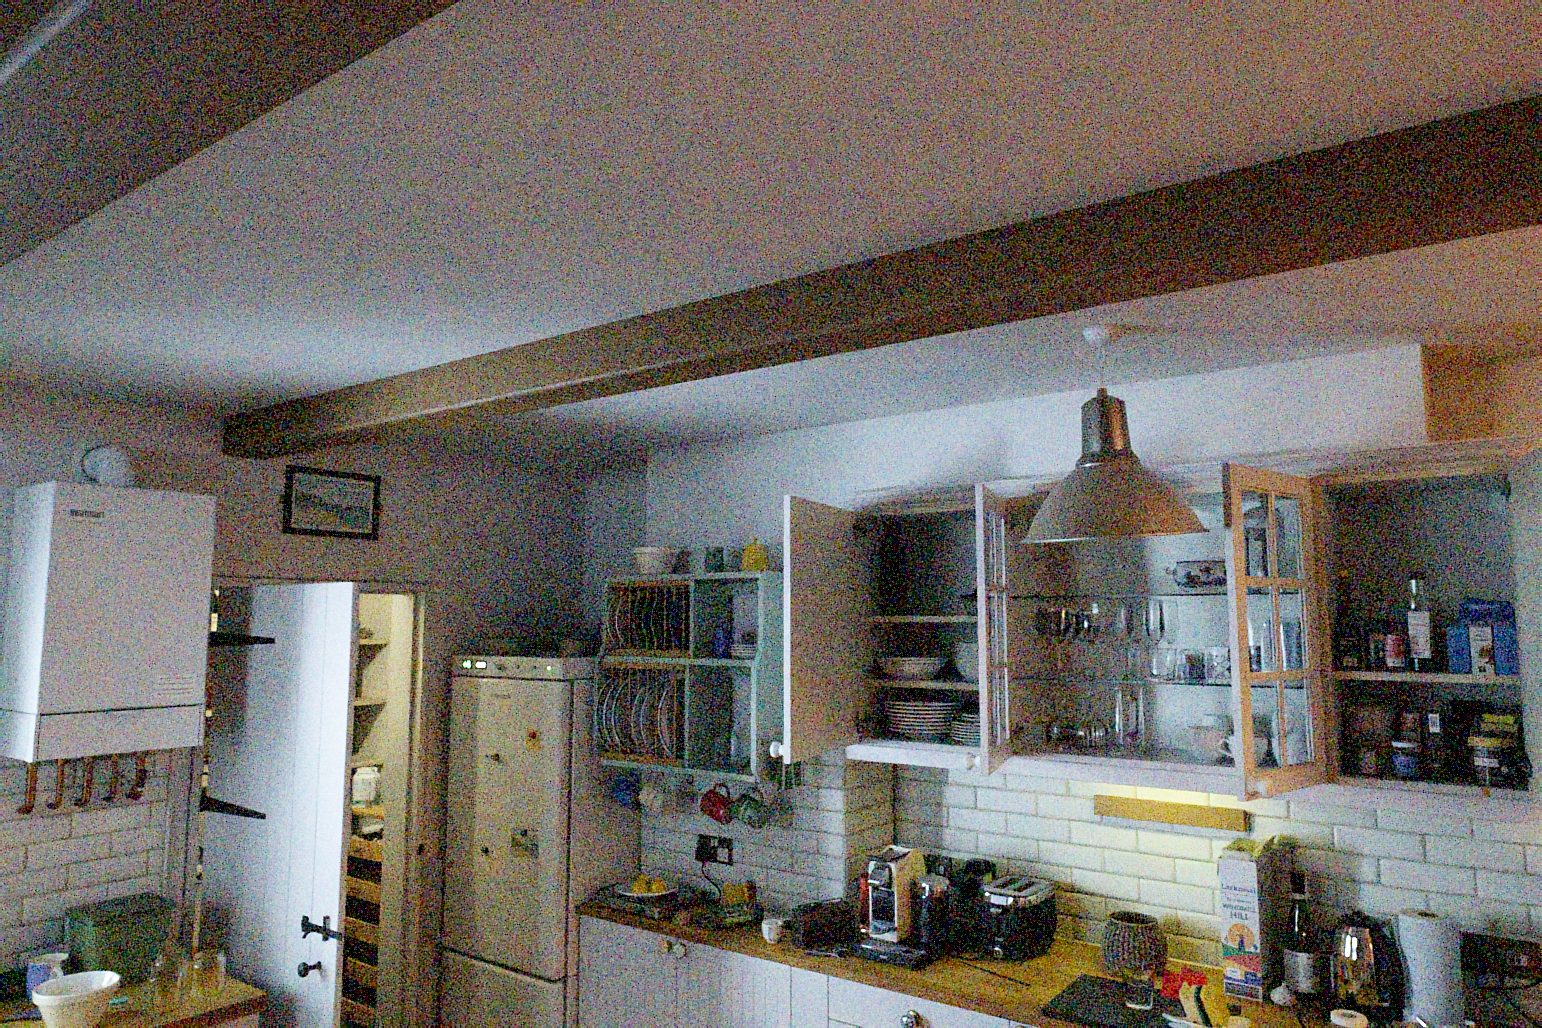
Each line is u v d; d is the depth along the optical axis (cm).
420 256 176.1
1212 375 258.1
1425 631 229.5
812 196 151.2
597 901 330.9
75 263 179.6
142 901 268.7
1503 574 242.2
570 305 203.5
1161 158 138.8
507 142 134.1
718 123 129.0
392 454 361.9
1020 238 160.6
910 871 290.9
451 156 138.2
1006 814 311.4
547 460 400.6
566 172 143.1
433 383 251.0
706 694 329.9
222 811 295.5
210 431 311.3
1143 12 105.5
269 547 323.8
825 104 124.3
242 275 185.9
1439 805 221.3
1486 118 124.9
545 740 336.9
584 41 110.7
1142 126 129.8
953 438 300.2
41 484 258.1
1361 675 234.0
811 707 279.3
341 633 267.0
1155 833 284.6
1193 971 265.5
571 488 430.1
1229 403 255.1
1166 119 128.0
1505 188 123.2
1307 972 249.6
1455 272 184.2
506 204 154.1
